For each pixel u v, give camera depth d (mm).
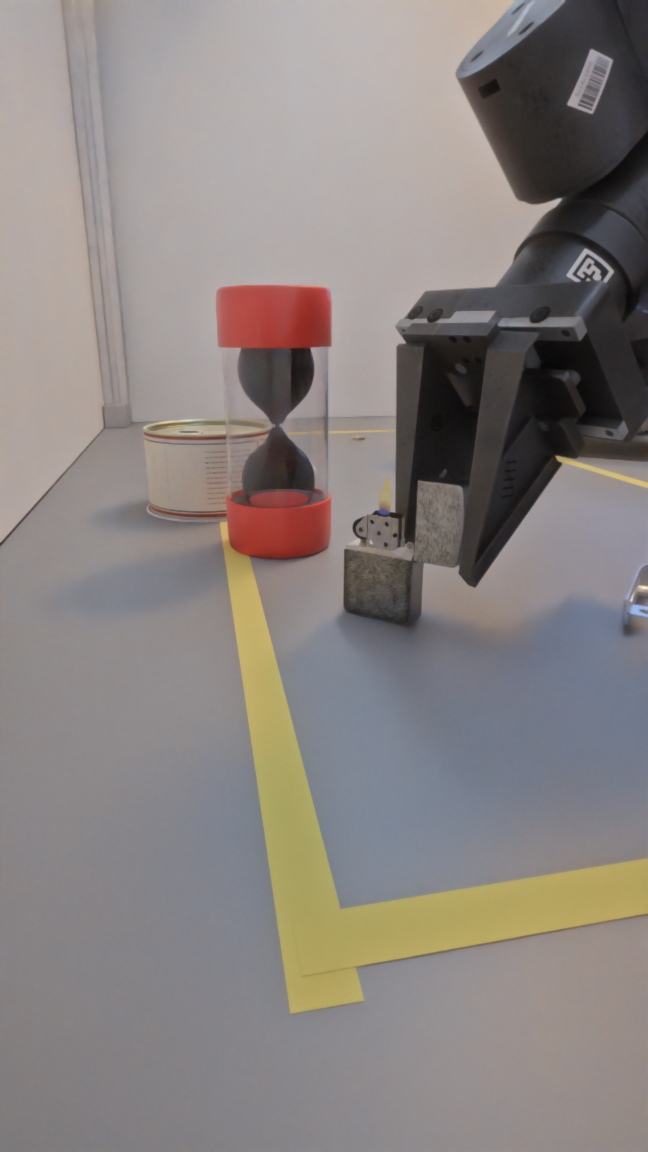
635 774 204
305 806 190
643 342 329
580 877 165
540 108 253
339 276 1118
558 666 273
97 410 981
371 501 559
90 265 1002
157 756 214
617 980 138
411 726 230
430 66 1044
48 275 672
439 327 279
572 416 270
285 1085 119
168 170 1017
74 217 879
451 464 318
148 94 980
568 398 262
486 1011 132
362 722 233
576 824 183
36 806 191
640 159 283
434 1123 113
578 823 184
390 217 1104
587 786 199
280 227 1075
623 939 148
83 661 278
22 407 526
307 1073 121
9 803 192
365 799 193
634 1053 124
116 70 963
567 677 264
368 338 1161
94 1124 113
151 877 165
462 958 143
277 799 193
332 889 161
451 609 331
